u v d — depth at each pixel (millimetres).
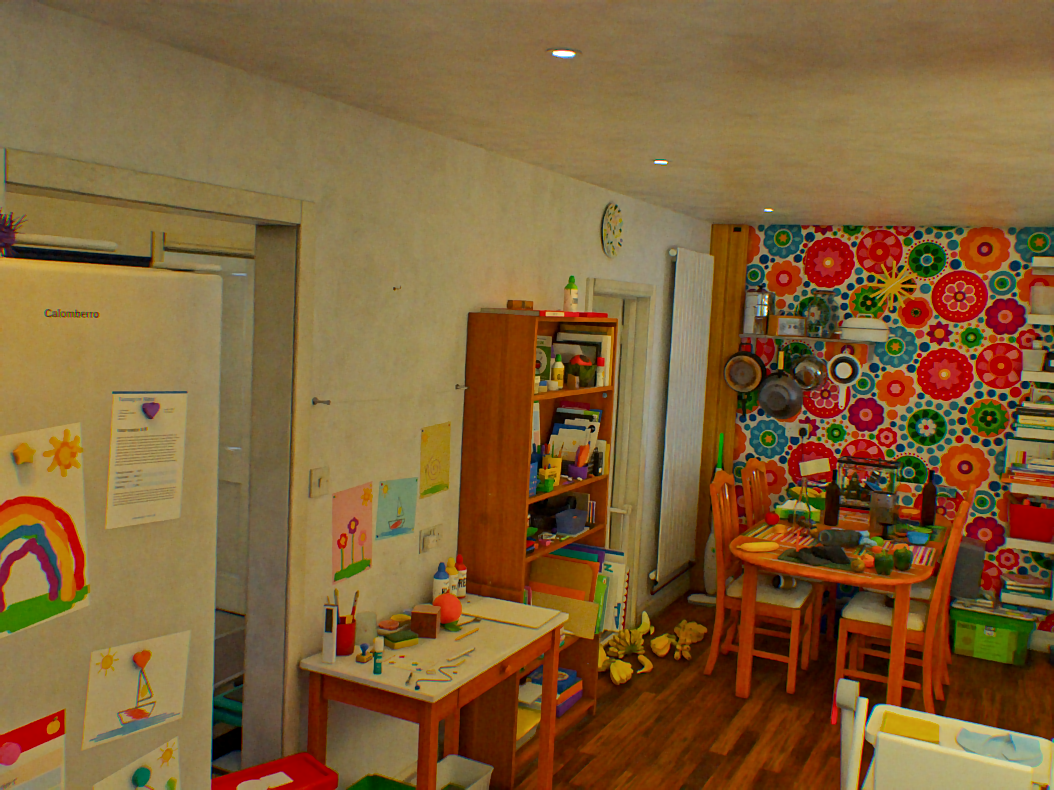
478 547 3761
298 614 2968
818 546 4524
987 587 5778
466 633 3302
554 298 4388
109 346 1481
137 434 1541
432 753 2826
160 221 4537
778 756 4130
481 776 3677
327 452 3052
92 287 1446
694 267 5848
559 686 4259
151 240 4498
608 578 4295
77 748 1492
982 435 5746
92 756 1518
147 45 2323
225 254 5008
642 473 5550
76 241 1633
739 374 6131
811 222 5951
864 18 1882
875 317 5977
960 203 4654
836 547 4436
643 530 5694
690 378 5961
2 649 1366
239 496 5518
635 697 4679
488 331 3689
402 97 2851
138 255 4443
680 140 3330
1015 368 5648
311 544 3021
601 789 3770
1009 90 2393
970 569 5529
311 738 3008
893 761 2364
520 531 3675
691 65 2309
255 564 2973
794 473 6248
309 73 2601
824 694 4838
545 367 4009
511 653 3181
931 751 2317
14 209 3891
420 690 2803
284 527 2914
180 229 4646
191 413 1638
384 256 3229
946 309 5795
